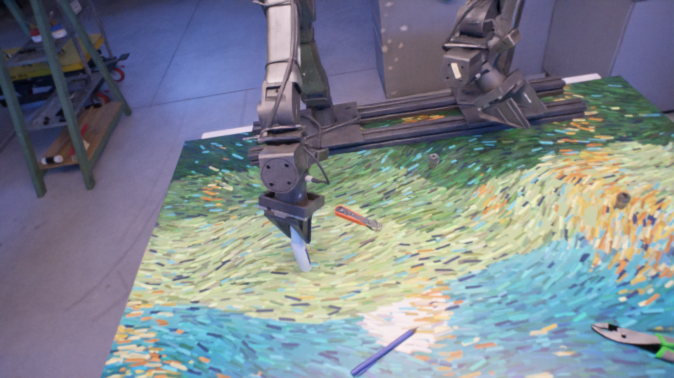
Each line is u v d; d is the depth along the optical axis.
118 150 2.624
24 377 1.580
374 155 1.081
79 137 2.327
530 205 0.890
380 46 2.456
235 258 0.895
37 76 2.887
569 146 1.006
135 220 2.131
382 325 0.739
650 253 0.769
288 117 0.664
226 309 0.806
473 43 0.821
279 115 0.664
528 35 2.419
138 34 4.064
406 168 1.028
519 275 0.773
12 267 2.008
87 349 1.630
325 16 3.750
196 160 1.171
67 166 2.572
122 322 0.817
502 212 0.887
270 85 0.676
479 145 1.053
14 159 2.714
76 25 2.482
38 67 2.809
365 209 0.947
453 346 0.695
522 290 0.751
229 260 0.893
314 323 0.759
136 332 0.796
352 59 3.081
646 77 1.944
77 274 1.919
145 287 0.871
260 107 0.674
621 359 0.645
